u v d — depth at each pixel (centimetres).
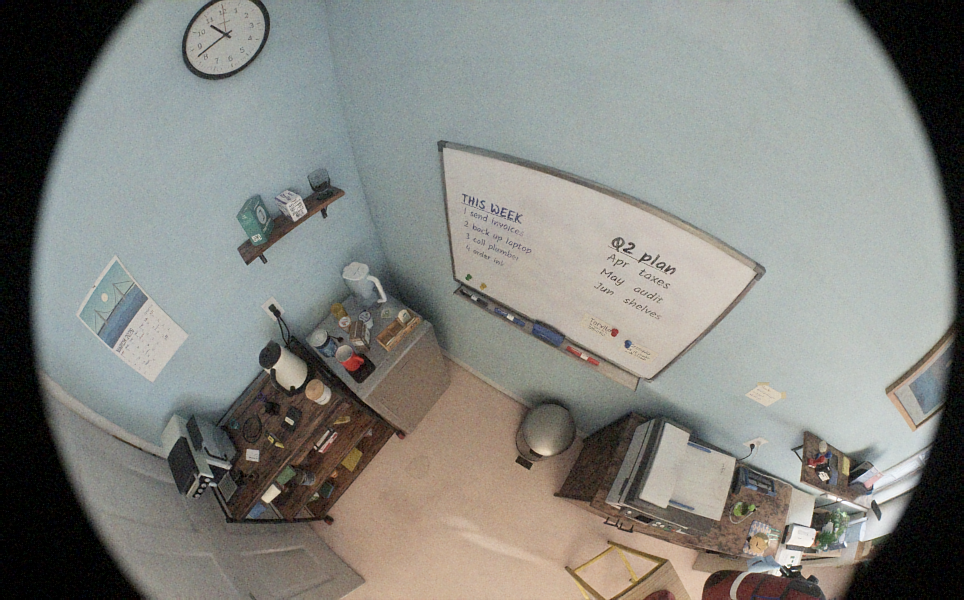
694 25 20.4
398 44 50.5
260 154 62.2
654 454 71.6
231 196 59.4
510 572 104.9
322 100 71.0
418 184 87.9
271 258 84.7
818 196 22.8
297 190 82.7
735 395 64.2
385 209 111.5
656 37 26.1
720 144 32.4
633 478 71.8
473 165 68.1
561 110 46.6
